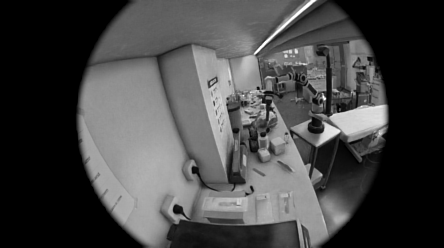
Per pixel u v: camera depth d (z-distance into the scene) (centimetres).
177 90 51.9
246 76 253.6
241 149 87.5
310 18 22.5
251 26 35.3
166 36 26.8
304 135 109.7
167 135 51.0
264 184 65.8
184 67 47.8
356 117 146.2
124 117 30.7
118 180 24.3
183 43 40.0
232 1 16.7
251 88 262.0
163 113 50.2
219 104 74.2
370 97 237.4
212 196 56.3
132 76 34.2
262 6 19.9
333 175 149.5
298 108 392.2
